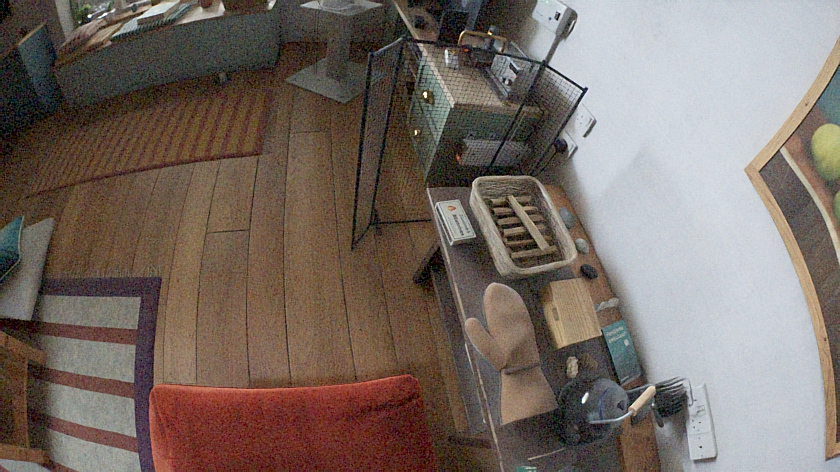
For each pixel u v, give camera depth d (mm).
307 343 970
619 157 793
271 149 1404
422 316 1100
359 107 1689
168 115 1424
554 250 801
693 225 562
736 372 391
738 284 426
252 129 1453
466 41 1330
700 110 487
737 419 344
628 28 629
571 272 815
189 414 436
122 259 944
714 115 450
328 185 1342
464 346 913
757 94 313
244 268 1064
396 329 1057
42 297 701
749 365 357
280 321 991
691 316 560
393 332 1049
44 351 594
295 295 1053
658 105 614
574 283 723
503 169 1352
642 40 598
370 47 2170
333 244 1192
